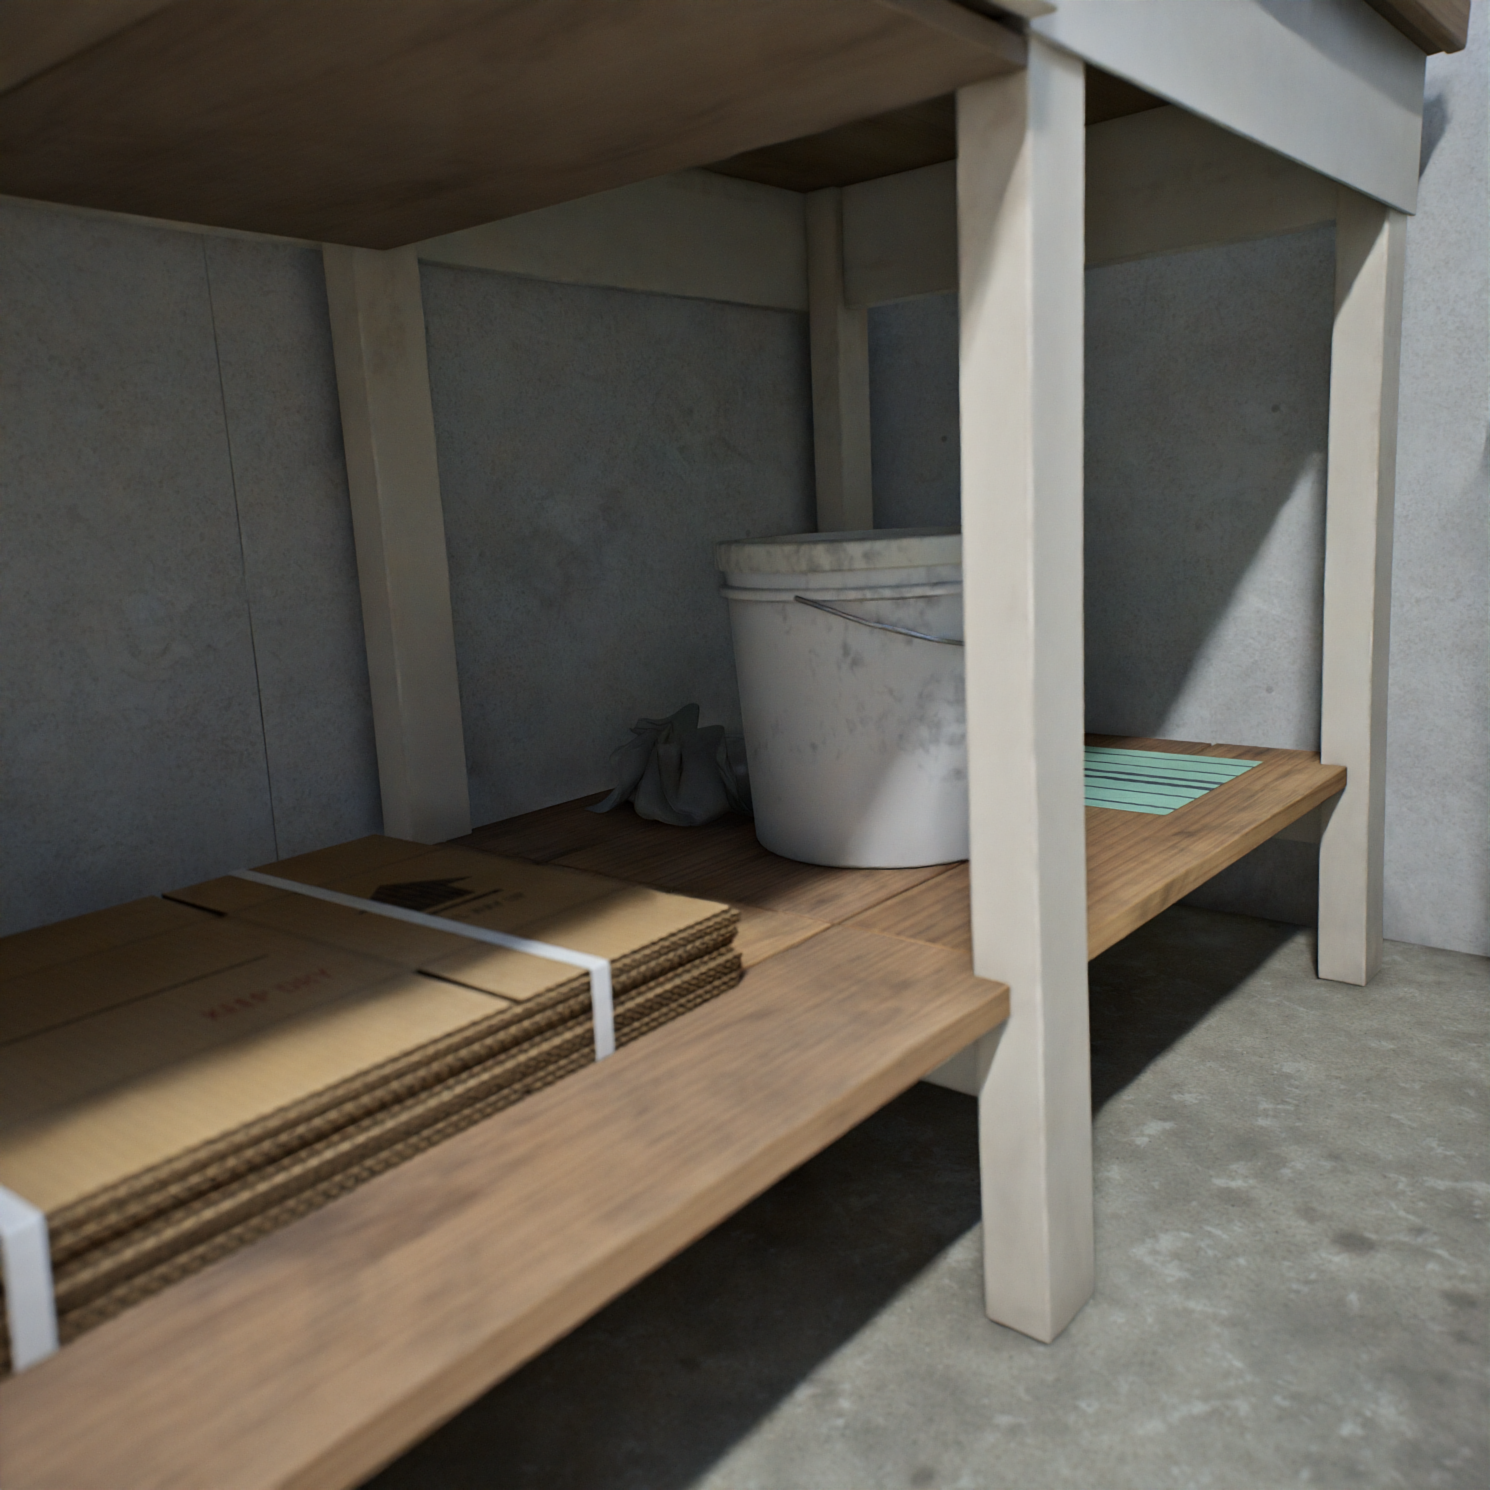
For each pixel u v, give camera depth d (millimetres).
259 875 877
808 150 1367
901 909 891
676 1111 616
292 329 1079
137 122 681
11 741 934
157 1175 493
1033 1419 717
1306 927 1451
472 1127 613
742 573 996
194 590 1028
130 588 991
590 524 1348
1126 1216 904
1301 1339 774
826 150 1371
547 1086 649
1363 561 1218
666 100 679
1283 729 1437
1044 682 721
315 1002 644
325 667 1120
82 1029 627
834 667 956
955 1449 698
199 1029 619
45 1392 450
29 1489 409
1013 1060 758
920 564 925
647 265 1360
